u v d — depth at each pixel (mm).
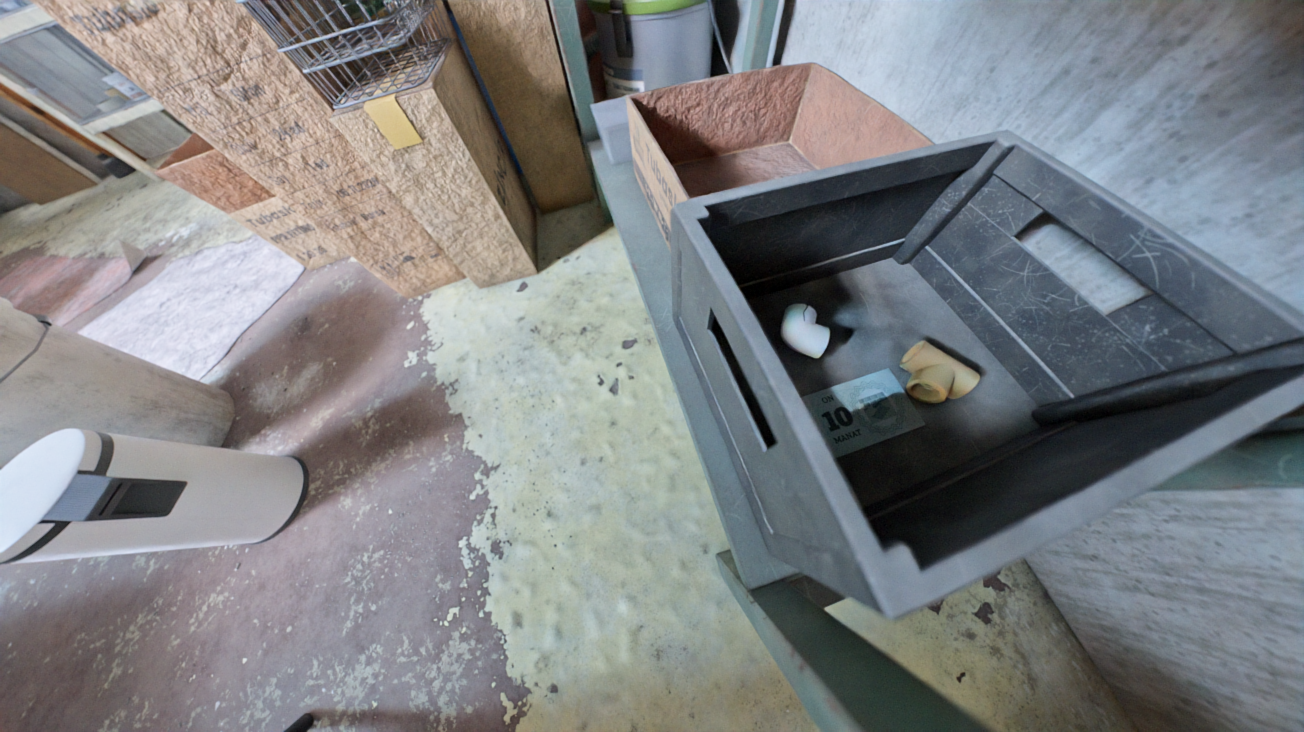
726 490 286
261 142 396
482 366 628
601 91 1118
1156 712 283
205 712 384
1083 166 249
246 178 603
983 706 332
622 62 666
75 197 1430
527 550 465
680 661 387
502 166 616
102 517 290
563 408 571
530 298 701
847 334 336
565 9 415
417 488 522
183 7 279
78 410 407
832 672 120
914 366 289
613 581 438
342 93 433
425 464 542
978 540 115
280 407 627
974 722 78
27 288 1014
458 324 686
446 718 372
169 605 455
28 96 981
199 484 391
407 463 545
